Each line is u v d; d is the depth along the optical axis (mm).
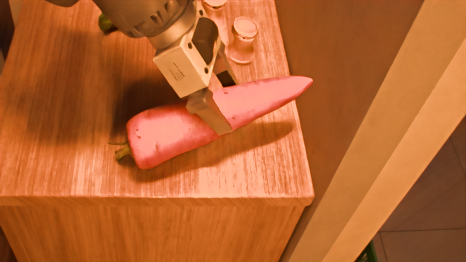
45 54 645
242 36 664
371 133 482
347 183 551
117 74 647
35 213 568
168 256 695
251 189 576
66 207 564
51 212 570
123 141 584
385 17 421
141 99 628
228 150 604
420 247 1507
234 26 669
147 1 414
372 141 493
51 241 625
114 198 541
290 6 722
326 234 649
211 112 499
